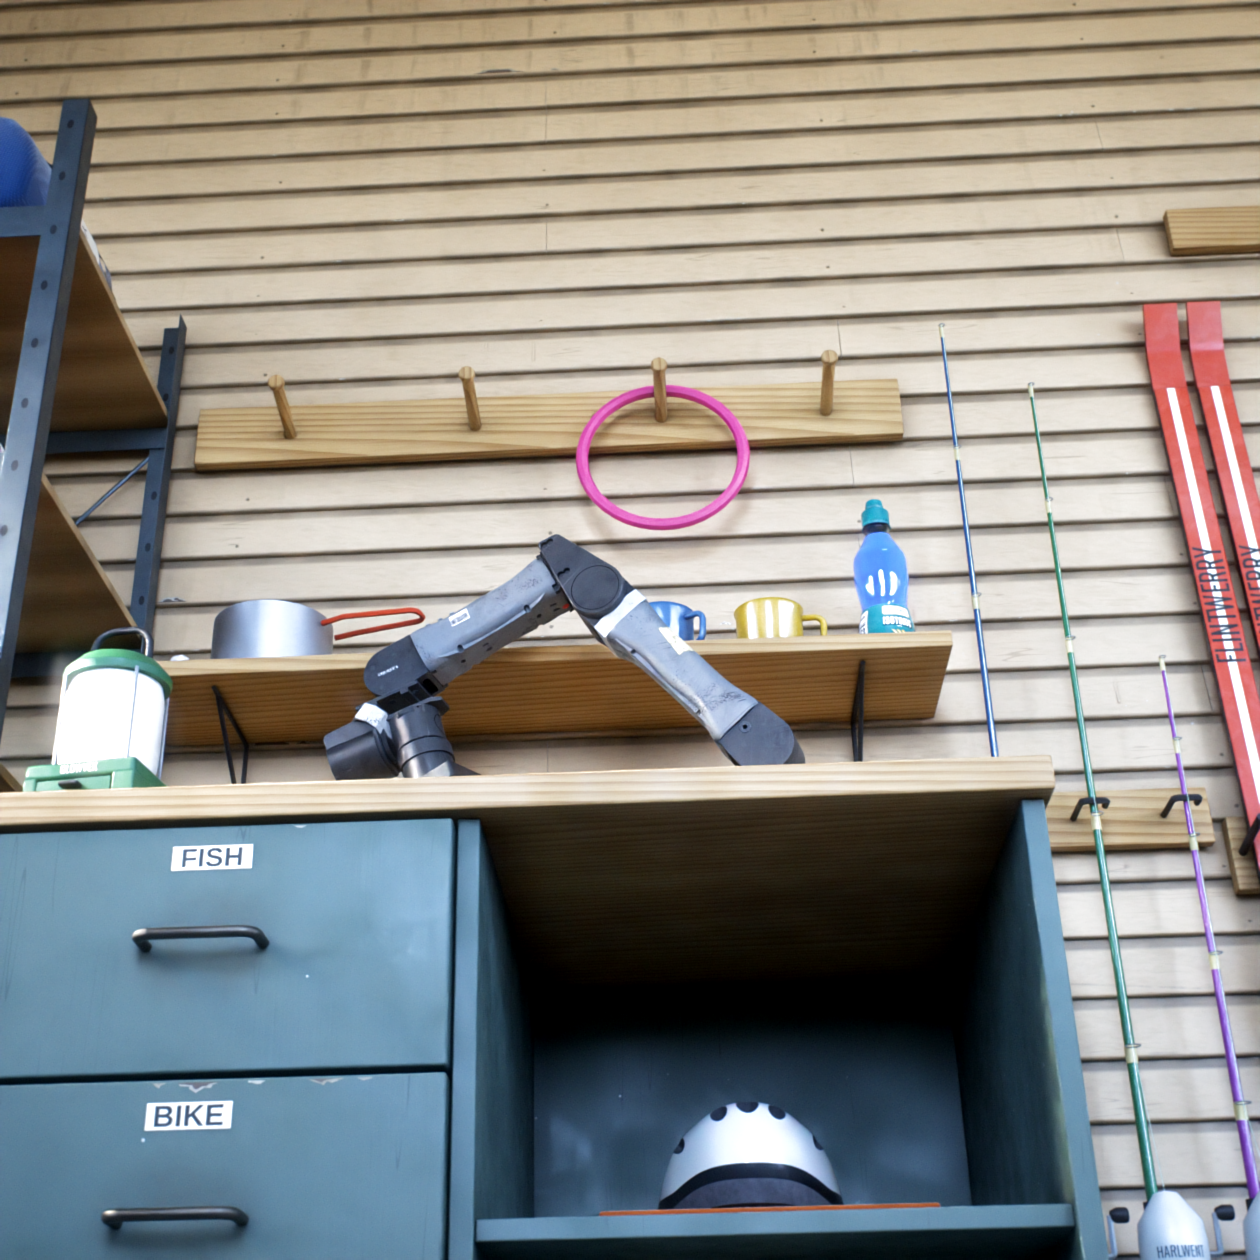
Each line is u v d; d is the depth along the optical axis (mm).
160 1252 1408
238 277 2610
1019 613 2278
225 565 2382
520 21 2821
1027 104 2681
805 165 2649
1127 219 2566
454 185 2673
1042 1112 1523
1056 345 2468
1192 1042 2014
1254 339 2460
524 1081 1899
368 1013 1489
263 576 2368
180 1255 1406
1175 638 2254
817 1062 2007
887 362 2479
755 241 2584
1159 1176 1947
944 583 2311
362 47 2806
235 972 1512
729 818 1598
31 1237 1419
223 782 2229
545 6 2827
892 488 2384
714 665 2074
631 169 2659
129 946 1528
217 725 2197
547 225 2625
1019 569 2307
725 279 2553
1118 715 2205
